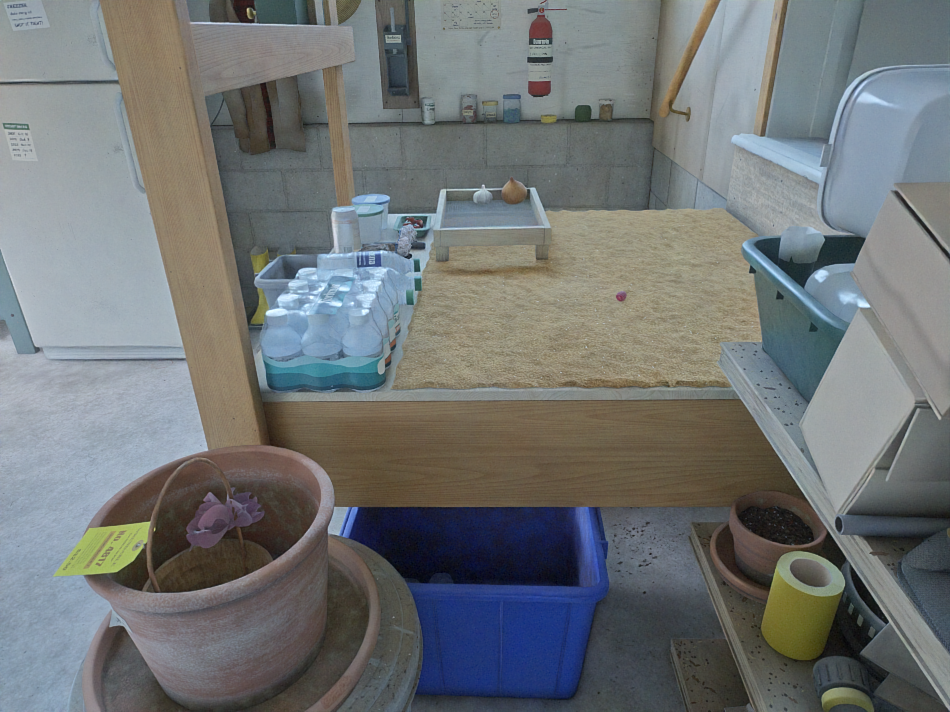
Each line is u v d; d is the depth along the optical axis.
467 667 1.410
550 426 1.060
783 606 0.840
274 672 0.781
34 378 2.882
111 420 2.554
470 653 1.385
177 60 0.791
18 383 2.843
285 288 2.213
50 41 2.380
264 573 0.692
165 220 0.880
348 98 3.206
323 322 0.996
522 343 1.164
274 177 3.286
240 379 0.988
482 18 3.036
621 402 1.037
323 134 3.189
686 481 1.103
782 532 0.962
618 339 1.175
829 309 0.739
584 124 3.143
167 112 0.818
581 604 1.289
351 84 3.177
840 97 1.799
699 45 2.249
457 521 1.702
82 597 1.749
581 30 3.052
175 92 0.808
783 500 1.004
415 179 3.276
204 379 0.989
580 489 1.115
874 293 0.569
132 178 2.545
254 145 3.108
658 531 1.938
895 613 0.544
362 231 1.874
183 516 0.893
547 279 1.463
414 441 1.079
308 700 0.800
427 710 1.440
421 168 3.256
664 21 2.934
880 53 1.674
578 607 1.294
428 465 1.100
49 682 1.520
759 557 0.936
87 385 2.815
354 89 3.187
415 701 1.460
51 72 2.427
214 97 3.217
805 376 0.764
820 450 0.646
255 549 0.838
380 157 3.232
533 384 1.041
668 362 1.089
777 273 0.769
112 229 2.692
